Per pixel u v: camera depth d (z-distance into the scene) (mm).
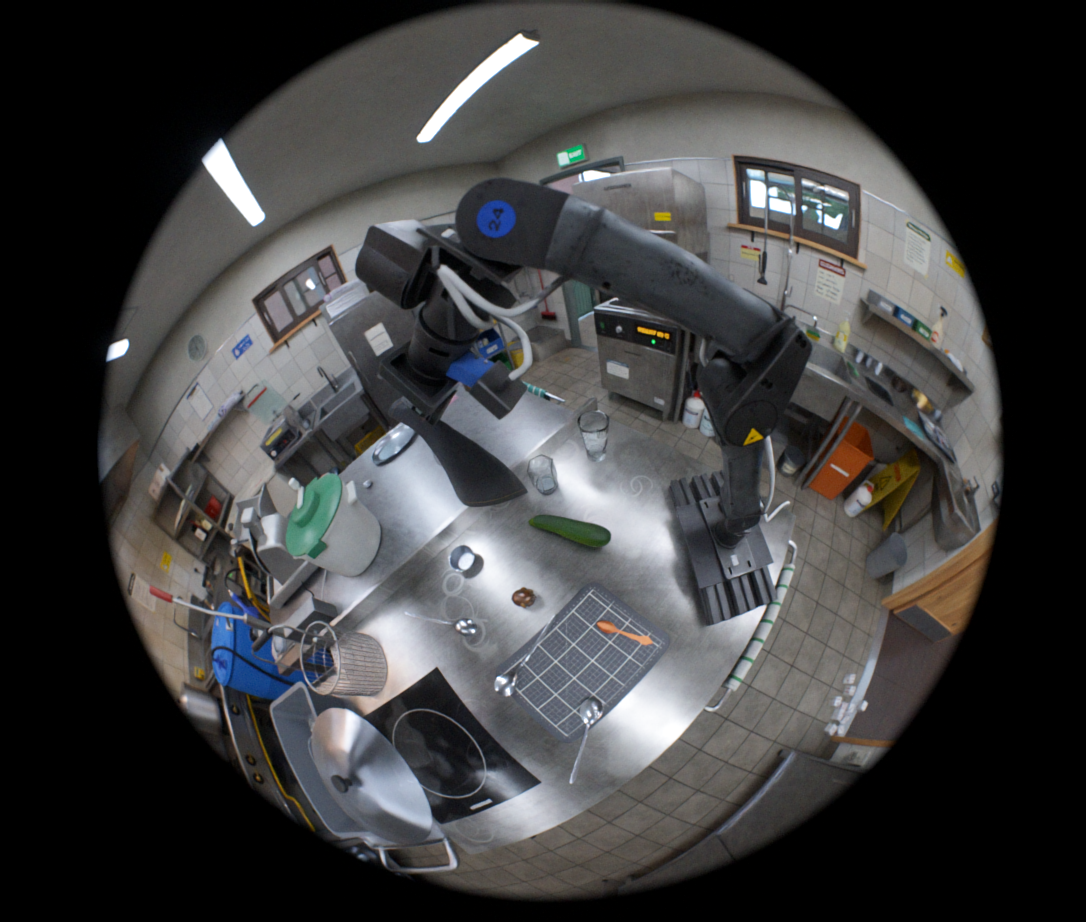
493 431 875
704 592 380
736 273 1218
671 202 757
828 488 1037
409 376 225
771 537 426
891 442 720
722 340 147
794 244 741
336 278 2519
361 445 2120
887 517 663
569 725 276
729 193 809
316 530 430
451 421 976
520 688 342
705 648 325
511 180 94
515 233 122
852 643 411
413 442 939
